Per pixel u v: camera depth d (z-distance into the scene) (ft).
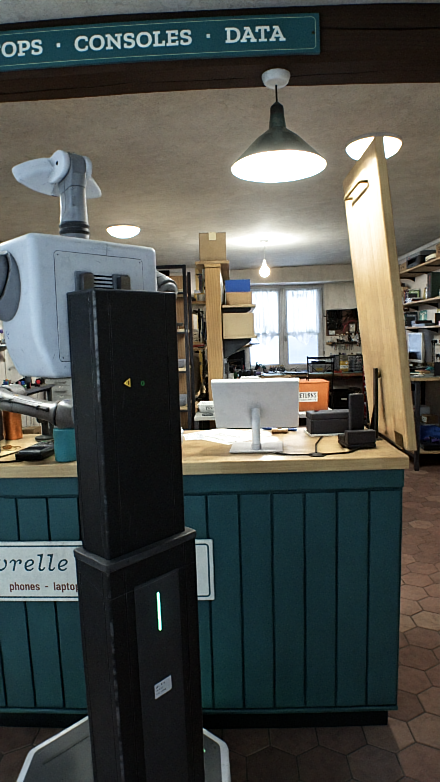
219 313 11.140
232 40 5.174
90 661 3.374
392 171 10.790
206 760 4.183
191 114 7.769
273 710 5.450
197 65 5.322
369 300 5.912
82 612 3.375
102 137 8.532
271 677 5.423
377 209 5.139
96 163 9.794
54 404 4.832
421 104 7.559
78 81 5.512
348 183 6.095
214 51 5.191
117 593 3.175
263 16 5.140
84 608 3.351
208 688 5.456
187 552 3.606
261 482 5.178
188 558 3.616
